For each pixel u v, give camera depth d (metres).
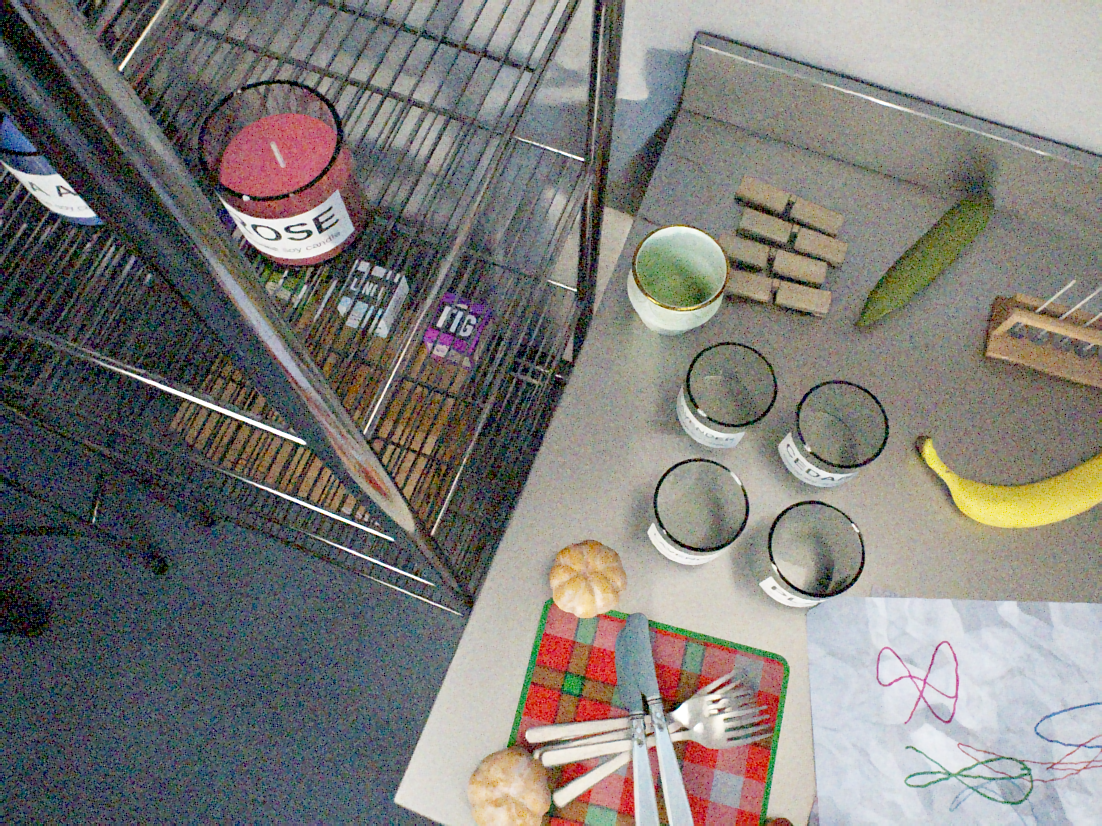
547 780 0.662
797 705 0.683
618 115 0.942
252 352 0.297
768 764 0.666
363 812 1.477
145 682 1.547
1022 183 0.785
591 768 0.665
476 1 0.867
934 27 0.696
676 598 0.710
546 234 1.237
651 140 0.959
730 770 0.664
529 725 0.675
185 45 1.147
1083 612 0.706
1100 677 0.687
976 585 0.714
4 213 0.508
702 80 0.821
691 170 0.844
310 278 0.494
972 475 0.744
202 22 1.084
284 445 1.149
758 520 0.731
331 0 0.564
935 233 0.782
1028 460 0.748
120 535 1.633
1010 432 0.757
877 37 0.726
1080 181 0.758
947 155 0.789
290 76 0.882
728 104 0.836
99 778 1.495
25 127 0.182
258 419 0.467
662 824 0.652
